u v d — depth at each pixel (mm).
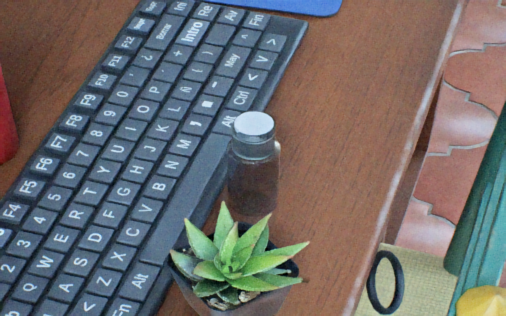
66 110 923
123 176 868
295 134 921
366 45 993
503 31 2088
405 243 1756
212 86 934
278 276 752
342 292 816
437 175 1851
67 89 955
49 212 843
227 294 753
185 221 775
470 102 1968
